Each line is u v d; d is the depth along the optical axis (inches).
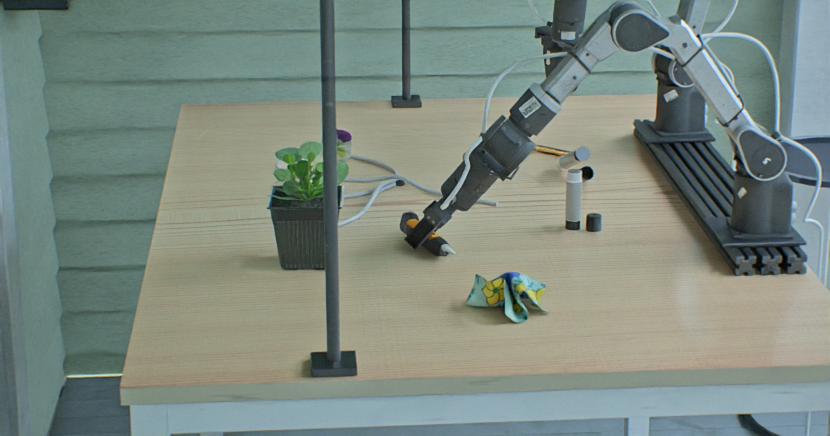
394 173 119.63
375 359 89.06
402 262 103.06
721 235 103.37
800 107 159.42
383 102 139.11
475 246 105.81
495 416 88.33
